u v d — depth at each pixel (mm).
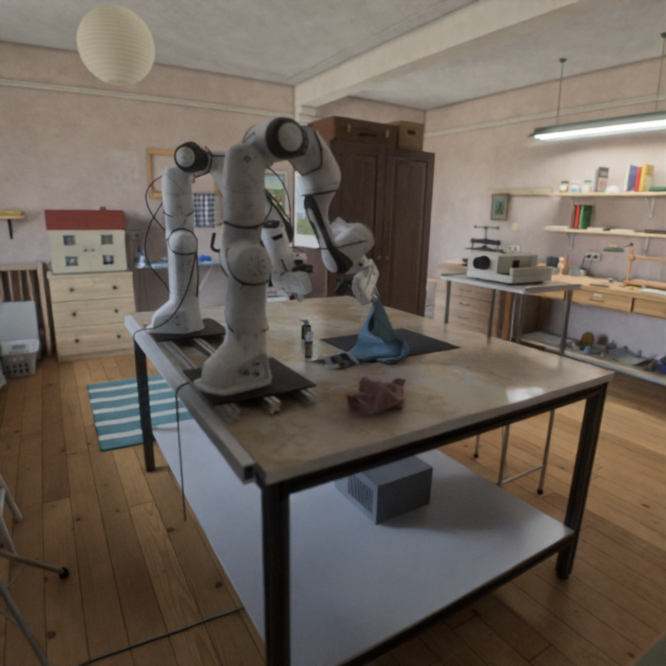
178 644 1480
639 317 4192
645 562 1888
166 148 4677
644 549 1966
